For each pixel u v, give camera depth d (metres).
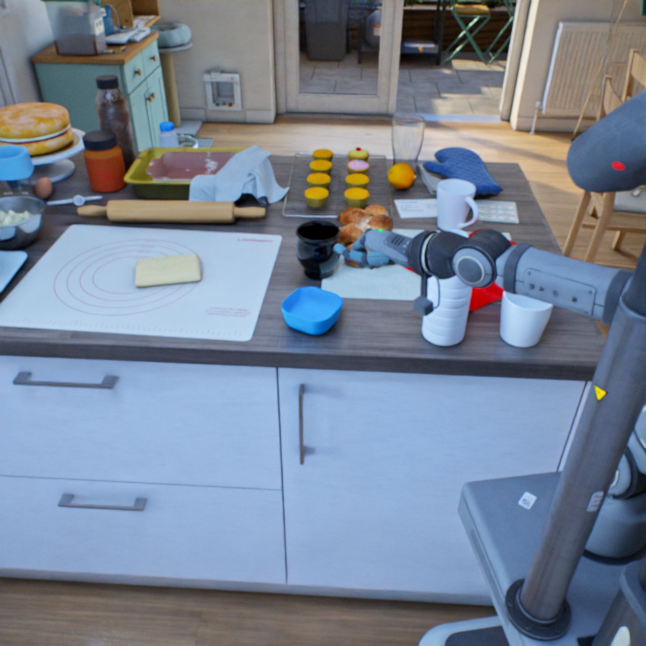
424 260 0.880
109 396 1.240
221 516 1.440
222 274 1.327
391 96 4.857
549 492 1.049
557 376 1.117
